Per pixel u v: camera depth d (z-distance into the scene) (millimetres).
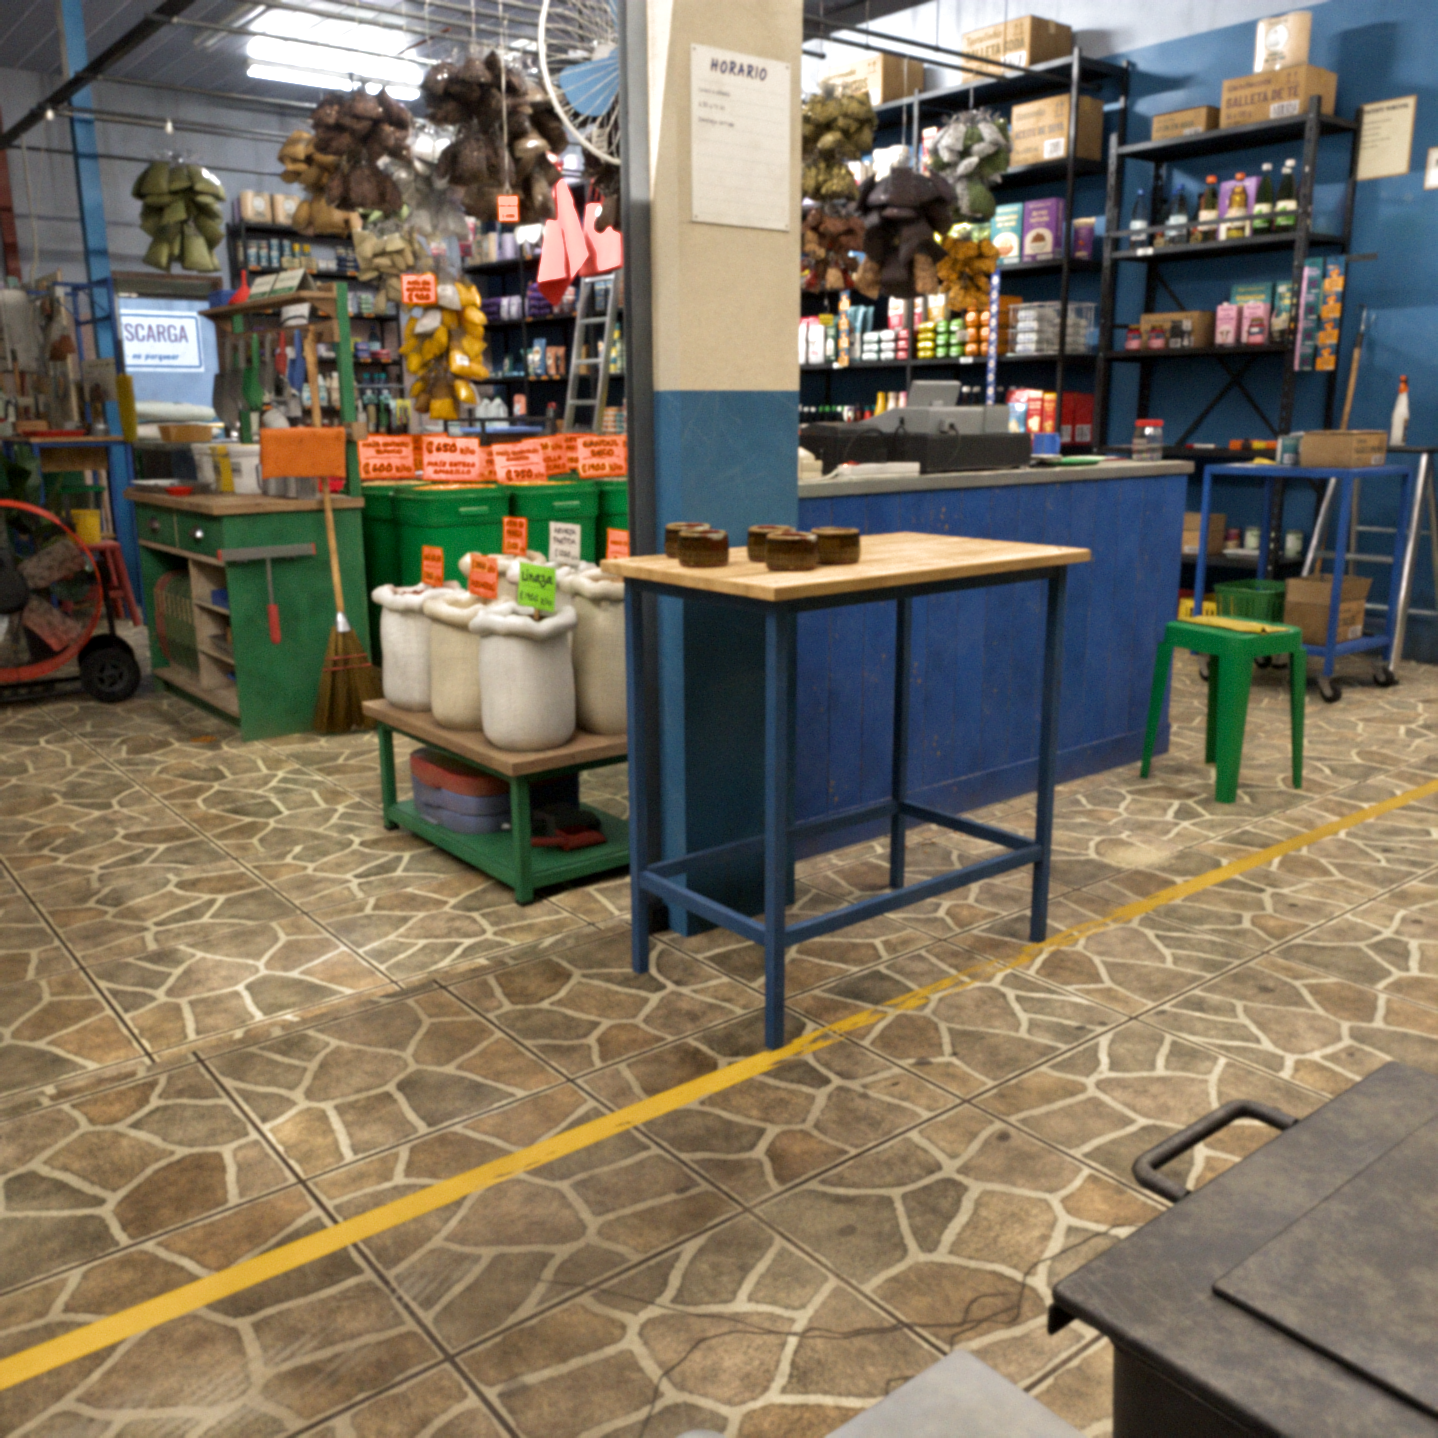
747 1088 2078
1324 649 4682
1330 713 4566
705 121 2344
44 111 6594
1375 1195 715
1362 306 5454
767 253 2487
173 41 8005
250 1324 1549
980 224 6487
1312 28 5445
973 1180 1827
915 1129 1957
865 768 3212
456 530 4444
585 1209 1767
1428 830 3310
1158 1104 2023
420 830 3201
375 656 4851
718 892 2703
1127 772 3850
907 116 7096
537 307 9789
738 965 2537
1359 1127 794
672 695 2582
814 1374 1463
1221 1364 598
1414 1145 763
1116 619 3768
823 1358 1488
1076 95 5902
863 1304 1577
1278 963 2529
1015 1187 1810
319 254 10091
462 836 3097
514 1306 1577
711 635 2568
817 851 3149
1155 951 2589
